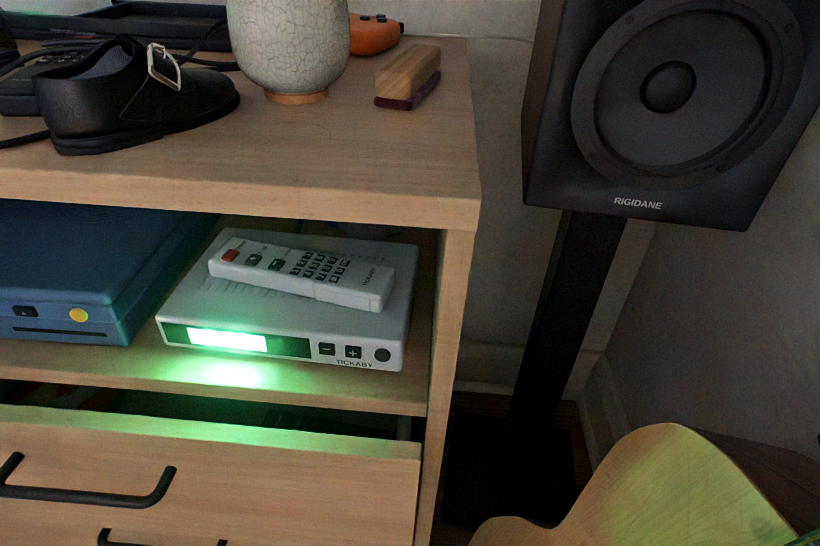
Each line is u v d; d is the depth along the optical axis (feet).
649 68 1.204
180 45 1.673
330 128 1.139
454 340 1.138
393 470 1.292
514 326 3.231
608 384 3.089
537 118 1.308
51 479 1.487
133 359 1.406
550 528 1.545
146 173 0.925
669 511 1.065
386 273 1.426
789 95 1.103
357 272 1.425
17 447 1.383
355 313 1.388
